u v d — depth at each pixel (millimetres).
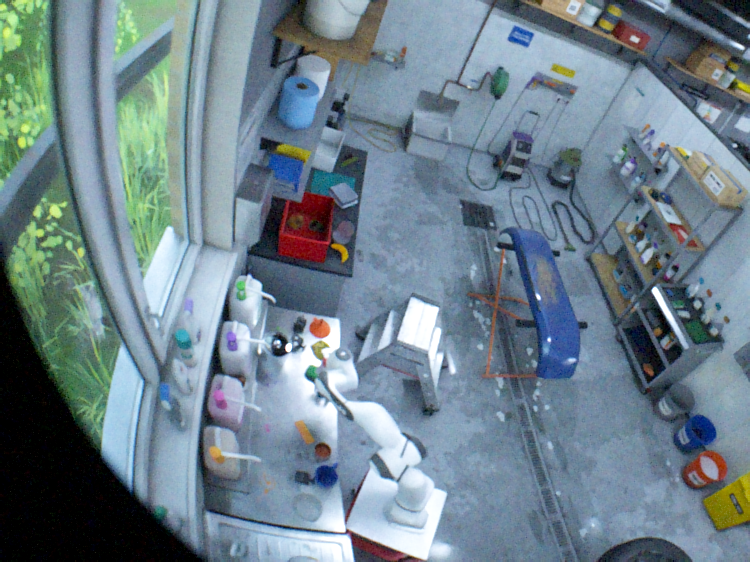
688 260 4139
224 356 1202
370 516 1160
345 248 2381
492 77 5307
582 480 2423
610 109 6222
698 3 5837
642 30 5646
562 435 2741
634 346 3821
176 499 522
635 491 2465
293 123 1834
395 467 1037
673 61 6028
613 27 5337
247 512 814
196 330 1066
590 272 4771
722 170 3900
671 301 3639
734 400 3083
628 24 5550
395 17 4670
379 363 2216
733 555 2034
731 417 3026
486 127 5784
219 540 608
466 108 5546
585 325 2972
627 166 5207
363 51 1647
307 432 1307
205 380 1000
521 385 3027
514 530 1873
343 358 1330
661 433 3096
